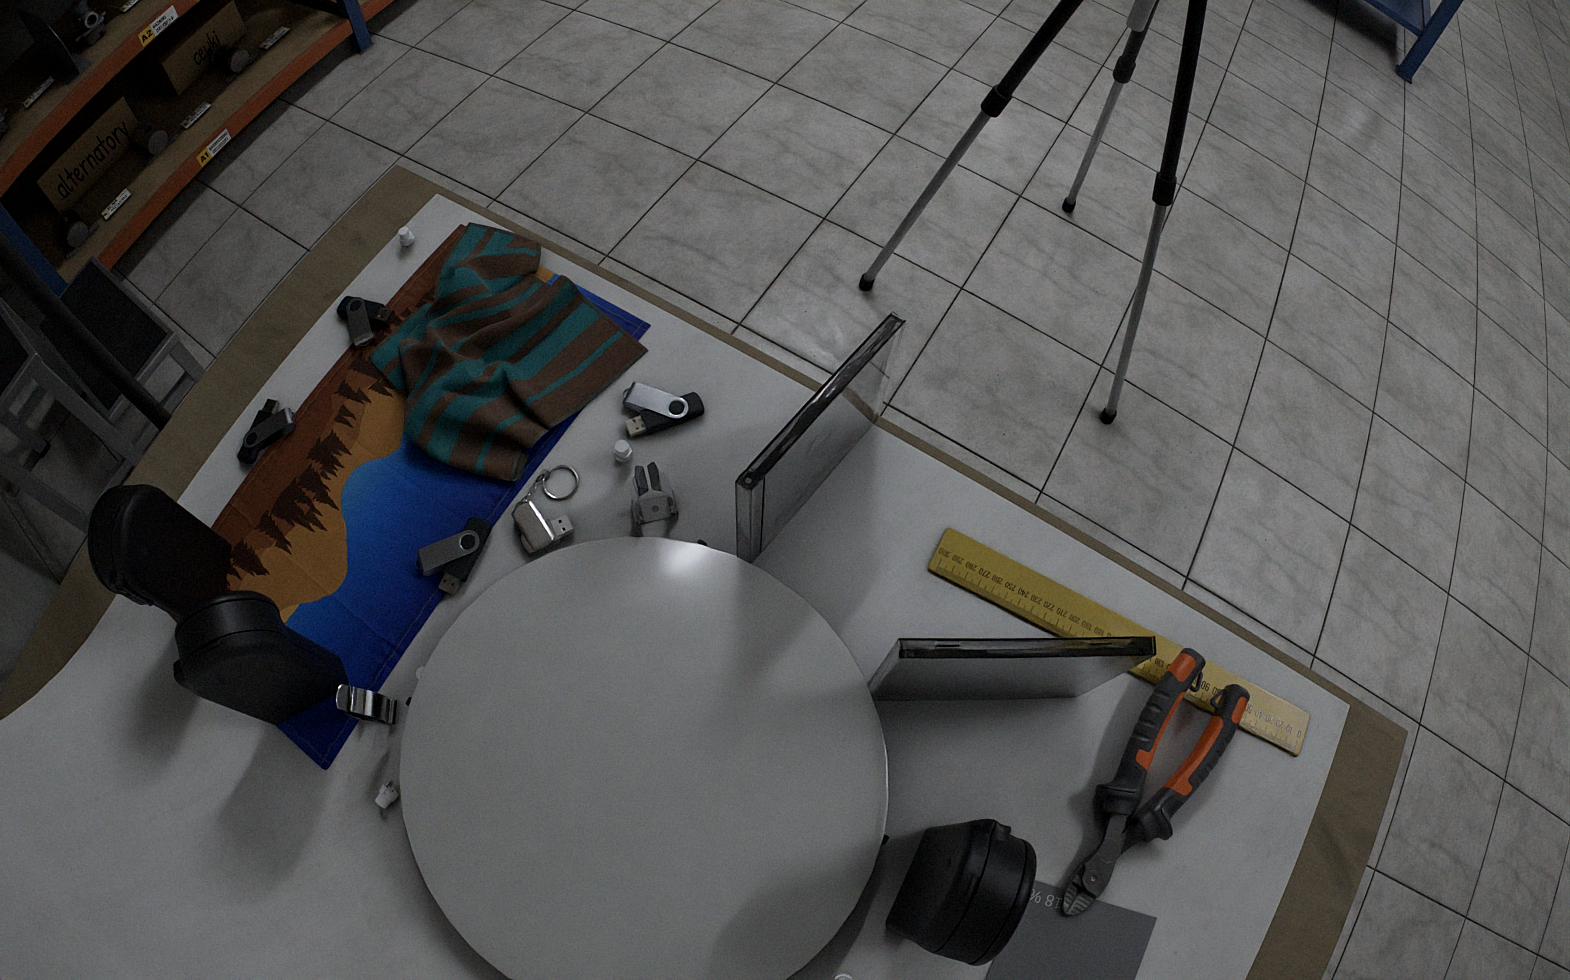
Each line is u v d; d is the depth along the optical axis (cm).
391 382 60.1
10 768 39.0
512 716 49.0
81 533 125.3
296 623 52.4
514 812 46.7
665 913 45.3
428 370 58.4
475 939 43.4
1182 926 49.2
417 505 56.6
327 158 164.1
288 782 48.1
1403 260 179.7
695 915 45.4
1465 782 128.1
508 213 159.7
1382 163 195.0
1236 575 141.5
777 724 50.3
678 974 43.9
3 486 123.3
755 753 49.5
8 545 102.5
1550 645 141.0
